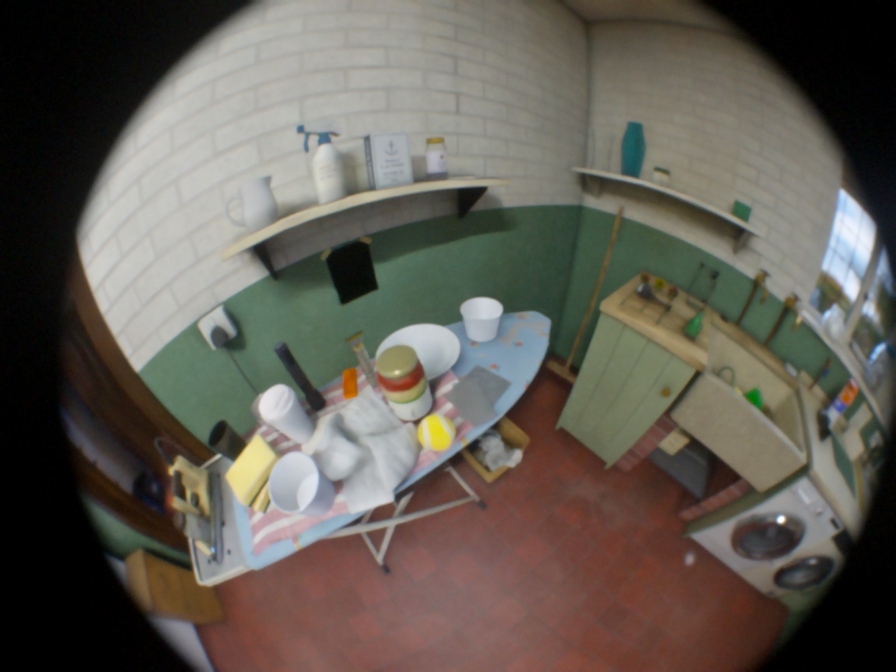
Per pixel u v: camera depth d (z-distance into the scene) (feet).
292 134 0.878
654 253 3.072
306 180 1.205
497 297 3.561
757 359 1.889
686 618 1.213
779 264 1.295
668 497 3.148
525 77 1.523
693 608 1.305
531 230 3.228
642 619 1.574
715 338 2.431
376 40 0.599
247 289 1.309
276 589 1.786
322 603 1.900
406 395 1.289
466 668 1.376
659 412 2.443
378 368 1.215
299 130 0.755
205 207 0.702
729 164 1.248
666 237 2.760
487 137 1.915
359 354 1.528
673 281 3.017
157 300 0.637
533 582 2.493
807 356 1.171
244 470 0.957
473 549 2.952
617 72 1.444
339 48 0.510
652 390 2.433
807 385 1.192
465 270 2.869
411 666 1.328
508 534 3.123
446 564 2.757
